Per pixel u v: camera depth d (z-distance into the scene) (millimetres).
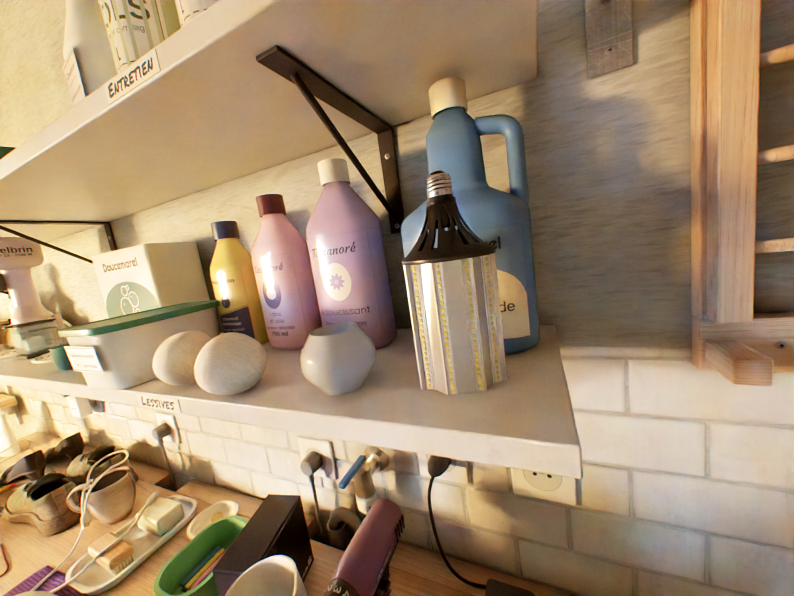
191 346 354
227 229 491
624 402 381
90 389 427
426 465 511
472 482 489
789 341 295
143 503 776
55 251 924
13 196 490
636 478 391
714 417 346
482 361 249
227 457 757
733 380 278
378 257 390
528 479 443
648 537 398
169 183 539
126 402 390
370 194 468
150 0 329
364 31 238
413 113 399
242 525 604
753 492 344
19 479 962
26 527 752
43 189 478
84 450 1081
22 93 827
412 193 441
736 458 345
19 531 742
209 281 660
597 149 344
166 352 342
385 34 245
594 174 350
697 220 308
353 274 381
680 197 323
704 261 309
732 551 363
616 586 427
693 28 289
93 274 858
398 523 414
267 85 291
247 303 493
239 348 311
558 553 453
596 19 321
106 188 517
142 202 636
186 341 354
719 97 267
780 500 336
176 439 829
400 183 445
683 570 389
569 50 338
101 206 621
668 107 314
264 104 324
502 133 310
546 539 456
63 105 759
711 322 316
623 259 354
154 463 921
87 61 389
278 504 532
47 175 426
